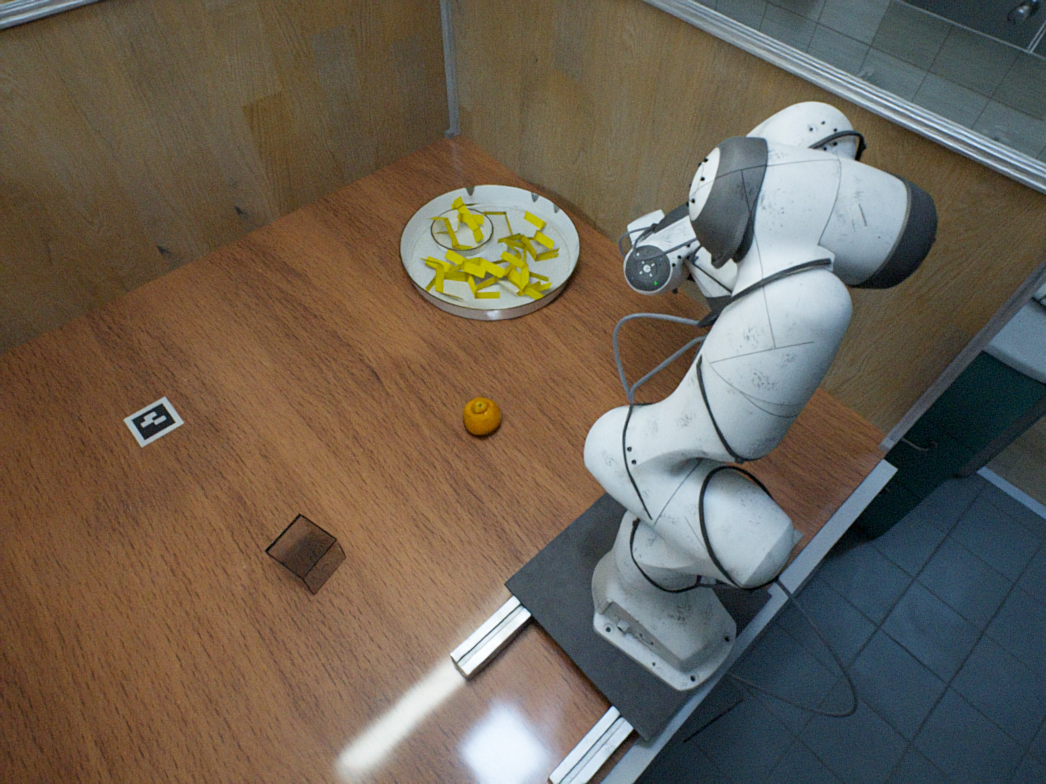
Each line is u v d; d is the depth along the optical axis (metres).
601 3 1.216
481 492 1.179
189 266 1.485
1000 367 1.374
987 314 1.002
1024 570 1.972
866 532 2.024
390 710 0.973
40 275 1.289
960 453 1.560
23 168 1.161
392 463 1.208
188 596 1.062
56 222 1.250
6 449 1.208
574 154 1.496
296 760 0.934
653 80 1.222
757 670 1.788
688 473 0.722
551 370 1.341
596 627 0.993
